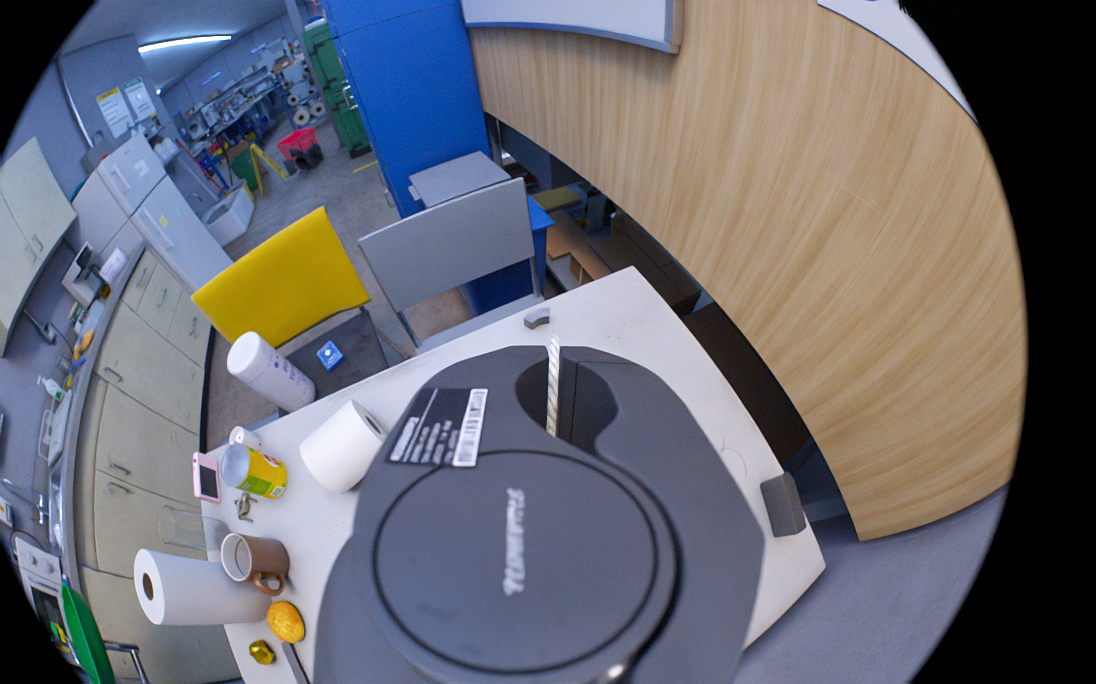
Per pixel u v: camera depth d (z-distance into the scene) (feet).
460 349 1.874
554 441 0.188
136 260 3.277
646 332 1.772
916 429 0.483
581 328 1.842
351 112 8.008
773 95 0.697
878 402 0.708
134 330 3.151
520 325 1.906
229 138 12.473
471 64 3.030
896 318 0.561
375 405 1.756
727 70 0.814
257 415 4.638
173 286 4.440
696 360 1.636
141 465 2.570
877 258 0.588
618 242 4.132
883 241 0.534
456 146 3.926
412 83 2.992
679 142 1.350
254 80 17.546
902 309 0.523
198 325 5.086
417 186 3.689
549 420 0.443
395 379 1.827
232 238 8.111
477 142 3.987
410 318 5.213
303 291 2.846
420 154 3.823
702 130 1.164
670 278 3.717
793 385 1.243
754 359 2.766
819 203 0.771
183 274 4.689
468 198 2.254
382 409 1.738
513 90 2.660
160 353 3.737
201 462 1.497
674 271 3.769
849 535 0.924
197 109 15.725
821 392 1.057
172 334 4.183
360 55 2.454
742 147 1.007
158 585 0.572
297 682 0.901
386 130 3.364
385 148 3.554
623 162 1.880
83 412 1.735
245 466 1.286
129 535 1.780
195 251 5.195
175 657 1.213
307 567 1.297
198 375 4.691
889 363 0.630
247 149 9.506
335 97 7.430
